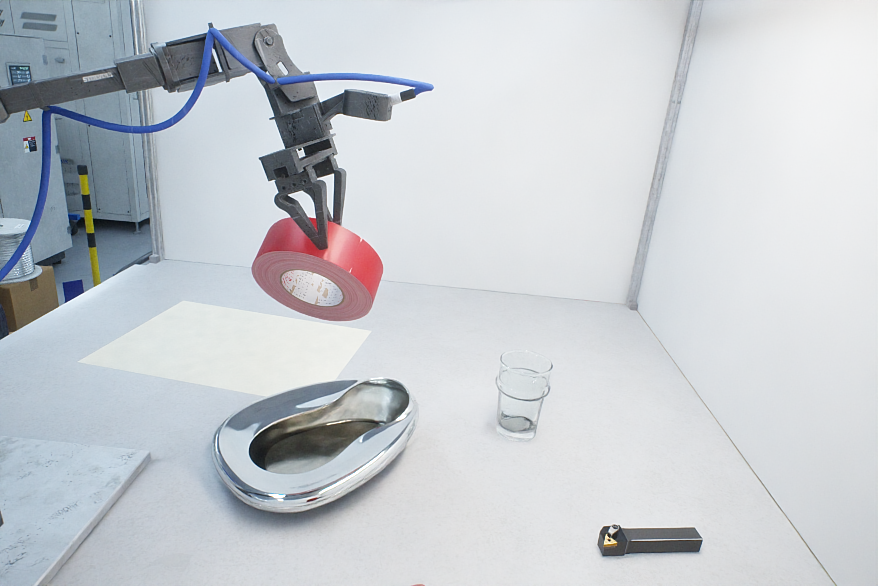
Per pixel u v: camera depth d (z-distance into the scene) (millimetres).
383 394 879
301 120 608
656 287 1312
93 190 4552
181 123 1355
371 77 576
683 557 675
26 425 796
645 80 1279
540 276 1448
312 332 1149
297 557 626
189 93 1330
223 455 713
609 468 822
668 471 827
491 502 734
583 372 1092
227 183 1400
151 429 812
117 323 1111
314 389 848
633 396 1023
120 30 4160
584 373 1088
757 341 870
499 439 864
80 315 1130
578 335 1253
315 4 1255
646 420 951
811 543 705
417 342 1150
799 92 824
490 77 1291
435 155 1355
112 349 1015
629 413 967
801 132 809
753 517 751
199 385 931
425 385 994
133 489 700
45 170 572
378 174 1377
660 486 794
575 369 1101
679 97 1270
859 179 683
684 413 983
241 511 681
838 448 674
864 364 646
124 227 4812
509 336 1216
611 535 662
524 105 1308
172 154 1381
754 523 741
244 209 1420
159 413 850
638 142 1326
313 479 686
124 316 1143
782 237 831
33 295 2487
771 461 804
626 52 1261
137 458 731
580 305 1427
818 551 691
